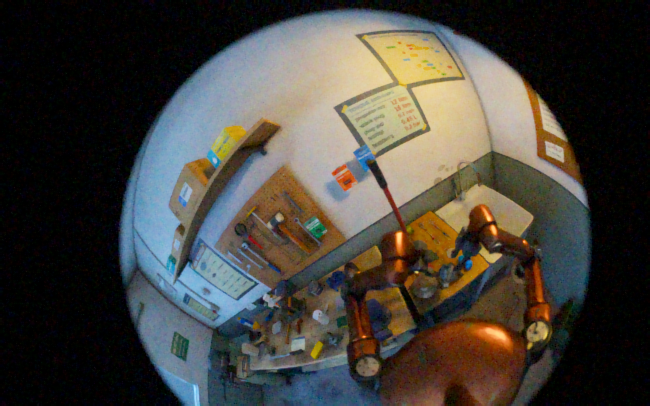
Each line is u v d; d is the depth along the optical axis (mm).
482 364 165
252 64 235
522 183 662
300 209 810
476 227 339
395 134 695
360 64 397
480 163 878
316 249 1028
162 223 516
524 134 368
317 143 656
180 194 366
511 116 368
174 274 558
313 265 1140
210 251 829
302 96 476
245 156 535
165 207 478
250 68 251
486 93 403
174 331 796
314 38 217
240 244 855
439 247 829
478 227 330
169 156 314
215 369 846
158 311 655
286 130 571
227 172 491
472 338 220
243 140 365
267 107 460
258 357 963
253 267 993
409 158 798
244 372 1052
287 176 702
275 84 386
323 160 719
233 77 244
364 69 422
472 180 970
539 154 331
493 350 169
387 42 277
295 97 470
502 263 712
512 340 154
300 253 1018
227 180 590
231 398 893
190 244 664
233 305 1248
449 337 254
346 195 871
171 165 361
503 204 792
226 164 404
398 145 739
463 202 959
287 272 1096
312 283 1131
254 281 1107
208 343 1296
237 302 1230
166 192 431
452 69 374
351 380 1255
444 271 647
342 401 1087
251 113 449
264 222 819
